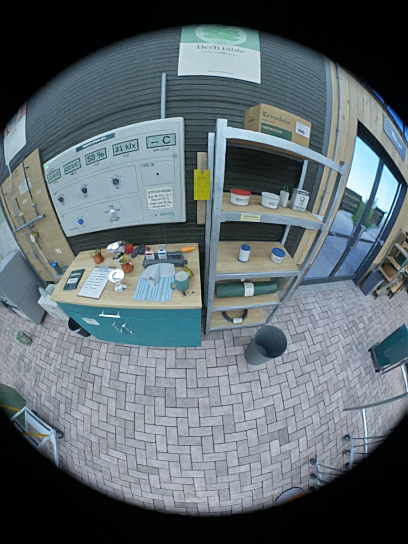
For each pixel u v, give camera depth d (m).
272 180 0.851
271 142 0.392
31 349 0.905
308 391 0.952
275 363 1.260
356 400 0.625
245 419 0.849
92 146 0.474
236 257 1.020
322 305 1.776
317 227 0.676
